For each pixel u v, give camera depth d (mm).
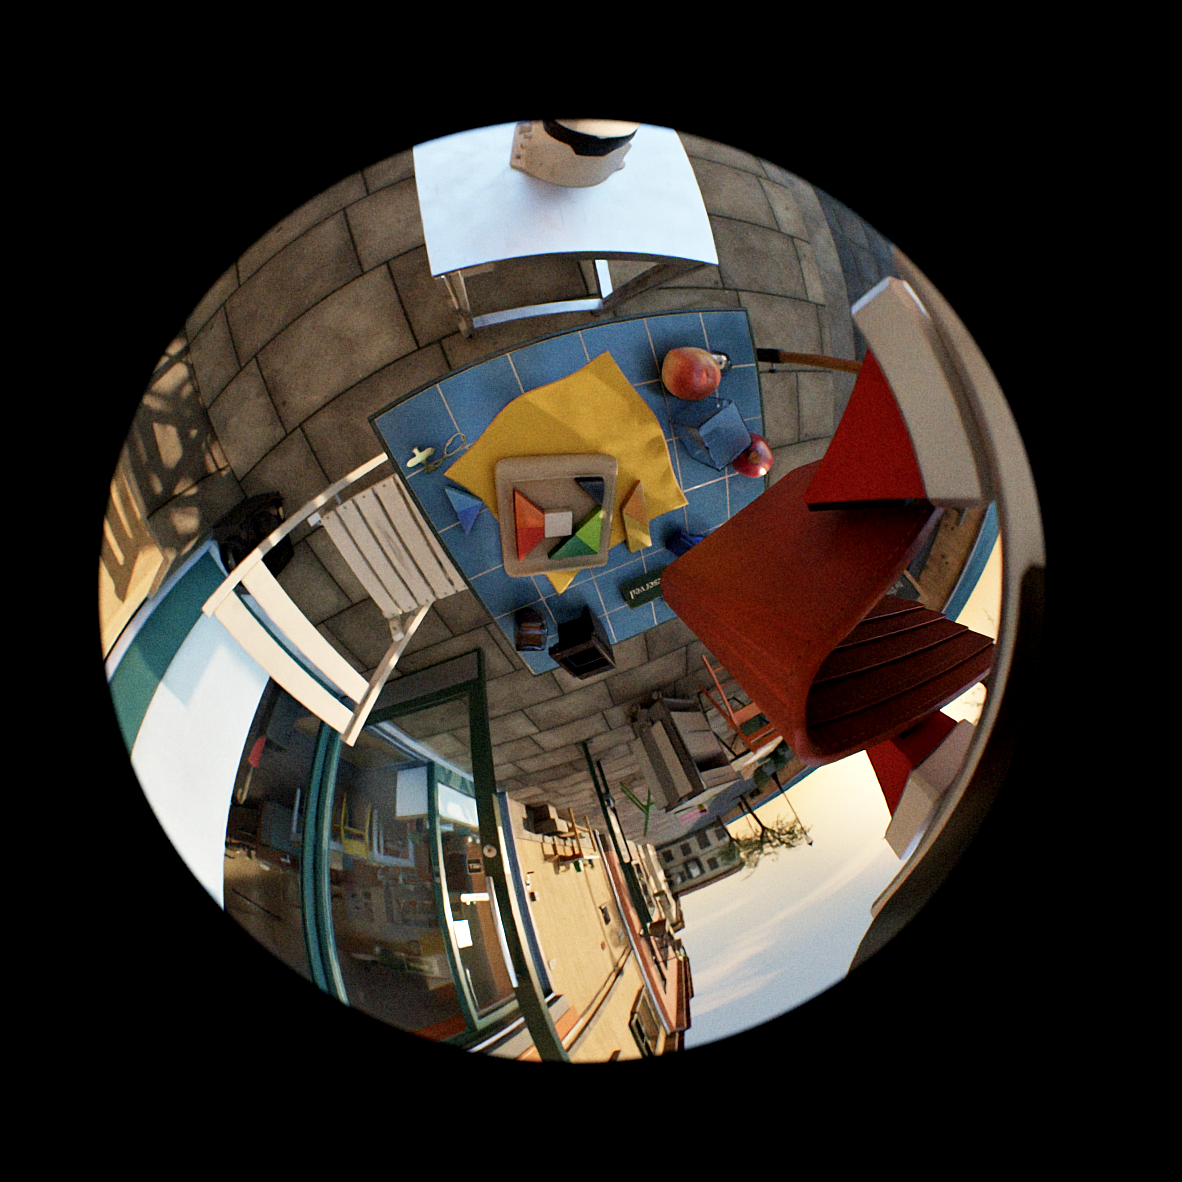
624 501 474
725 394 397
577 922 2637
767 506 109
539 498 425
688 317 312
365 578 698
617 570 559
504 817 2736
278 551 893
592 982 1695
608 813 1999
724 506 529
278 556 865
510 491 407
